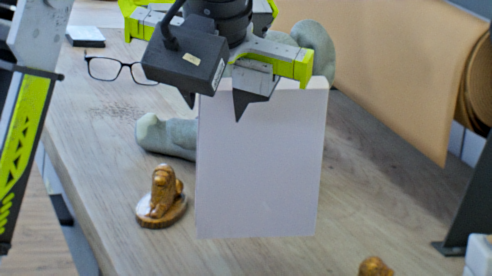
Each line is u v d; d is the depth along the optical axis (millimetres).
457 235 1327
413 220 1408
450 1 1361
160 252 1236
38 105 772
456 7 1377
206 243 1272
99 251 1259
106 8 2357
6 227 772
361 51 1547
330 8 1650
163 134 1524
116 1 2433
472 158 1635
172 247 1252
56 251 1220
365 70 1532
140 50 2058
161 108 1737
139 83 1844
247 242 1287
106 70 1906
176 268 1202
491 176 1321
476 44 1304
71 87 1790
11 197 768
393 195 1485
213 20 1005
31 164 782
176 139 1476
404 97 1426
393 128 1448
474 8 1309
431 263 1288
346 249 1299
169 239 1272
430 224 1402
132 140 1580
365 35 1538
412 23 1427
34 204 1336
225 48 982
